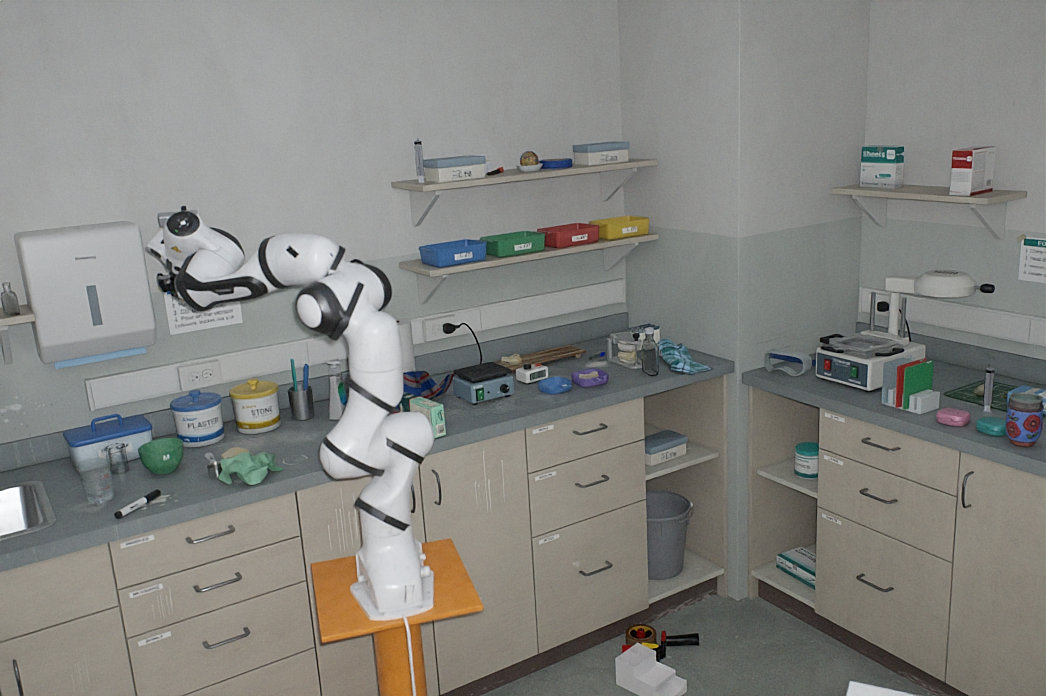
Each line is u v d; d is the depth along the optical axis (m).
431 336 3.166
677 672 3.038
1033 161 2.838
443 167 2.918
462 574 2.160
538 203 3.355
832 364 3.019
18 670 2.141
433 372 3.236
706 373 3.143
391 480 2.050
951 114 3.030
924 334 3.263
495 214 3.270
